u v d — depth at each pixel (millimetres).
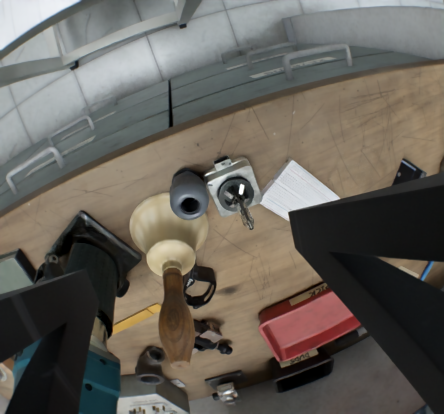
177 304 196
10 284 274
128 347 391
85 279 66
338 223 51
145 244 259
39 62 571
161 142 253
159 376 365
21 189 383
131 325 360
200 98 447
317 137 279
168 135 254
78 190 258
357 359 509
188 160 267
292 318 415
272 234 328
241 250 331
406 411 343
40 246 278
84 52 741
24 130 986
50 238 276
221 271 341
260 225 318
